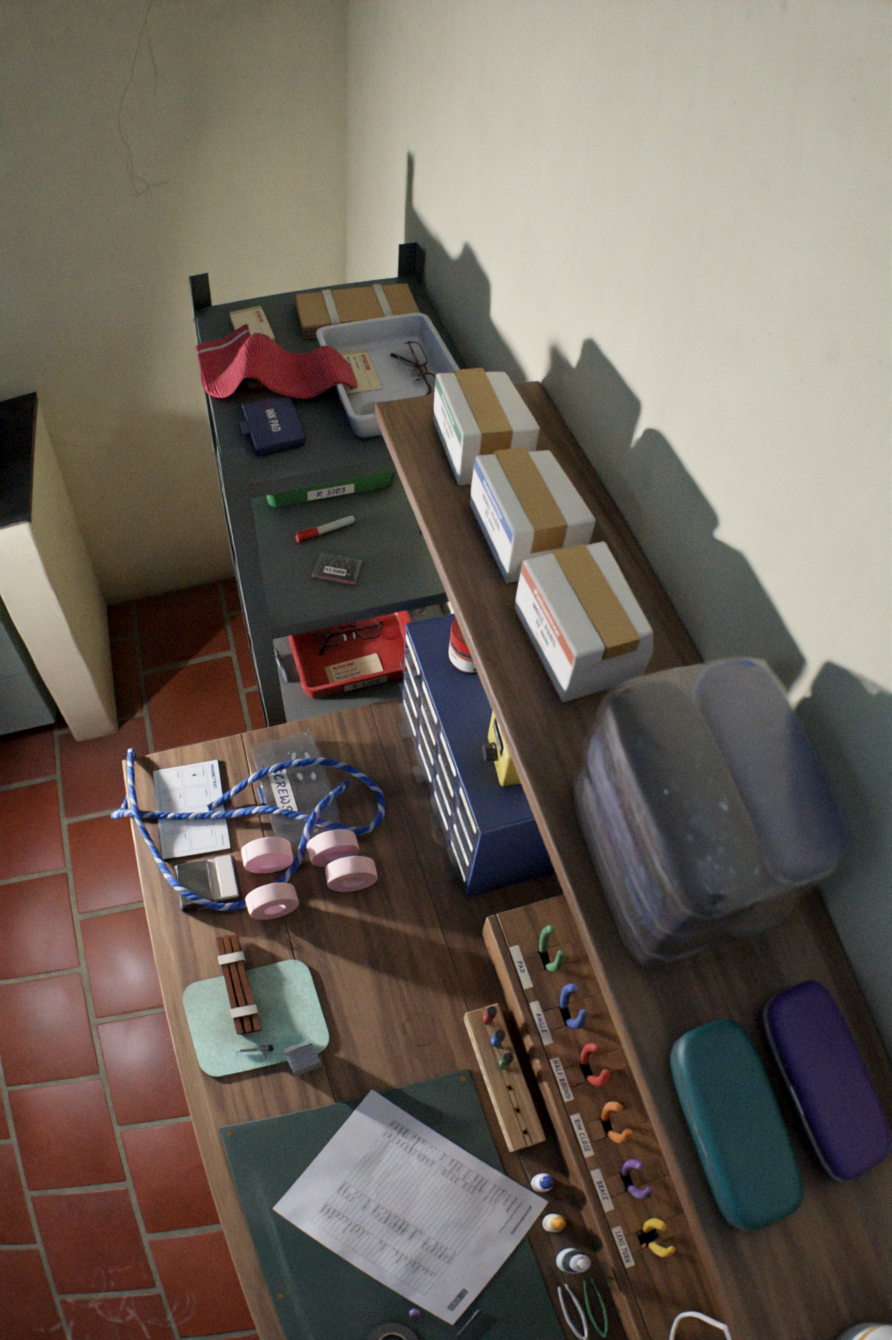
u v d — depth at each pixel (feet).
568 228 2.553
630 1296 2.733
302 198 5.410
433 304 4.166
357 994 3.694
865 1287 1.428
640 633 2.205
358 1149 3.271
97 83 4.161
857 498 1.630
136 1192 5.164
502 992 3.717
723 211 1.765
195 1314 4.649
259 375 3.465
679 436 2.280
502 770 3.415
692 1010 1.860
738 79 1.510
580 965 3.584
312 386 3.554
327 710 4.901
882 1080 1.742
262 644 4.106
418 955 3.815
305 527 4.427
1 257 4.925
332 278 6.051
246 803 4.193
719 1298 1.474
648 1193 2.783
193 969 3.700
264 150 5.002
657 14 1.668
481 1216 3.117
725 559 2.208
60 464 6.588
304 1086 3.436
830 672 1.859
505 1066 3.326
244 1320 4.667
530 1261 3.004
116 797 6.989
